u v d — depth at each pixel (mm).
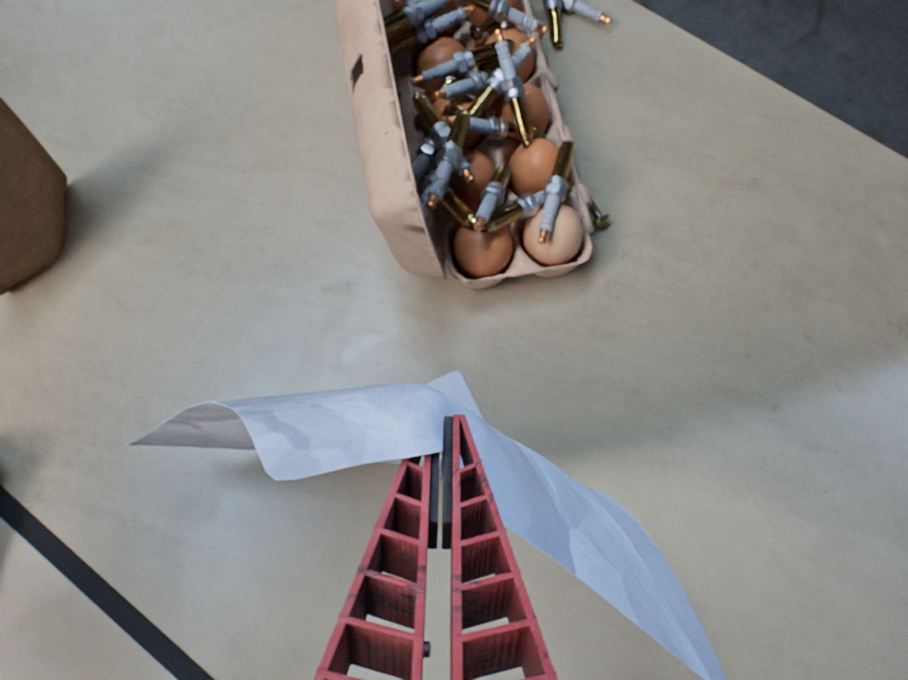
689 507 407
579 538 196
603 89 503
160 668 368
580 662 377
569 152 411
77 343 425
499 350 434
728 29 1498
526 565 392
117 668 367
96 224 452
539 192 414
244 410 149
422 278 448
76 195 458
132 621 375
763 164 487
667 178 480
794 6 1526
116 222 453
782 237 469
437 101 440
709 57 517
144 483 399
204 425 252
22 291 435
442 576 389
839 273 461
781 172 486
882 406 432
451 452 143
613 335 440
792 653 383
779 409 429
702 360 437
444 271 408
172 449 406
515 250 427
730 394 431
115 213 455
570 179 440
